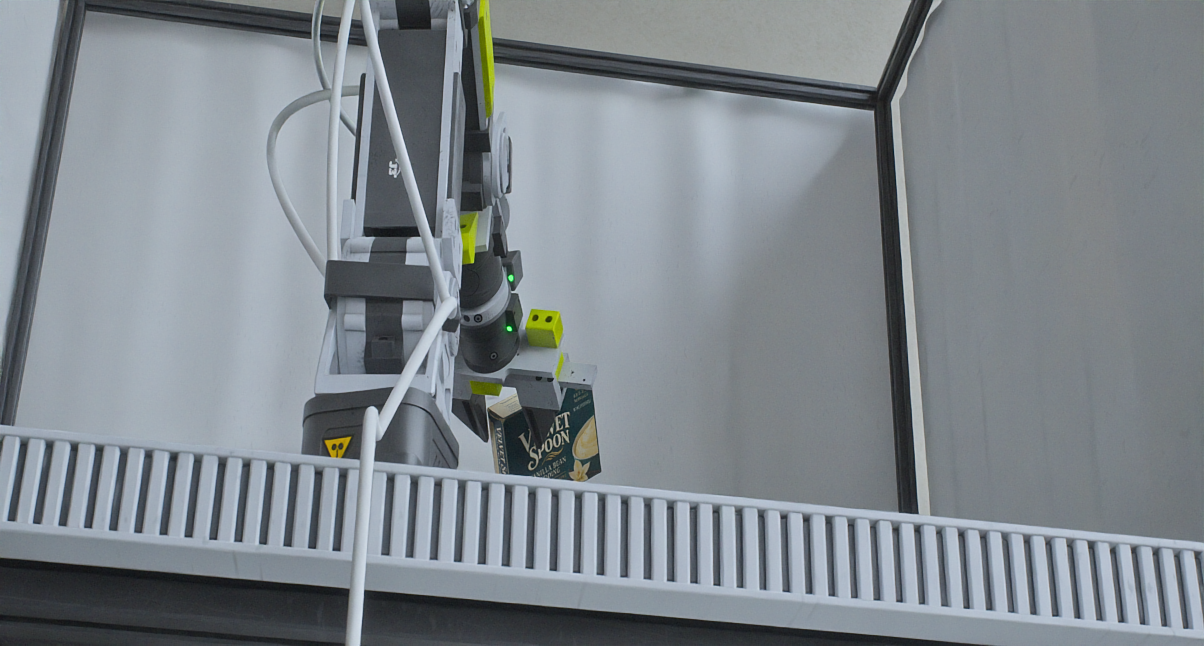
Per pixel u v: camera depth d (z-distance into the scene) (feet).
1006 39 5.757
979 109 6.014
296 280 6.437
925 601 2.705
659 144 6.939
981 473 5.830
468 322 4.703
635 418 6.406
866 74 7.336
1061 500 4.963
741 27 7.330
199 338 6.251
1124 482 4.610
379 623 2.681
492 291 4.667
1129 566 2.778
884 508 6.413
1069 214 5.123
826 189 6.968
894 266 6.731
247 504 2.590
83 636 2.712
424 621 2.694
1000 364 5.631
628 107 6.971
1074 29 5.190
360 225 3.480
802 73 7.282
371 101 3.596
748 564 2.676
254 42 6.798
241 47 6.789
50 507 2.540
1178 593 2.783
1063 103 5.200
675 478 6.332
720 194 6.859
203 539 2.554
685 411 6.429
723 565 2.669
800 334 6.655
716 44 7.271
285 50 6.822
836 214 6.929
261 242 6.445
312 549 2.574
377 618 2.684
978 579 2.727
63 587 2.627
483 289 4.642
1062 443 5.003
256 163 6.567
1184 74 4.364
